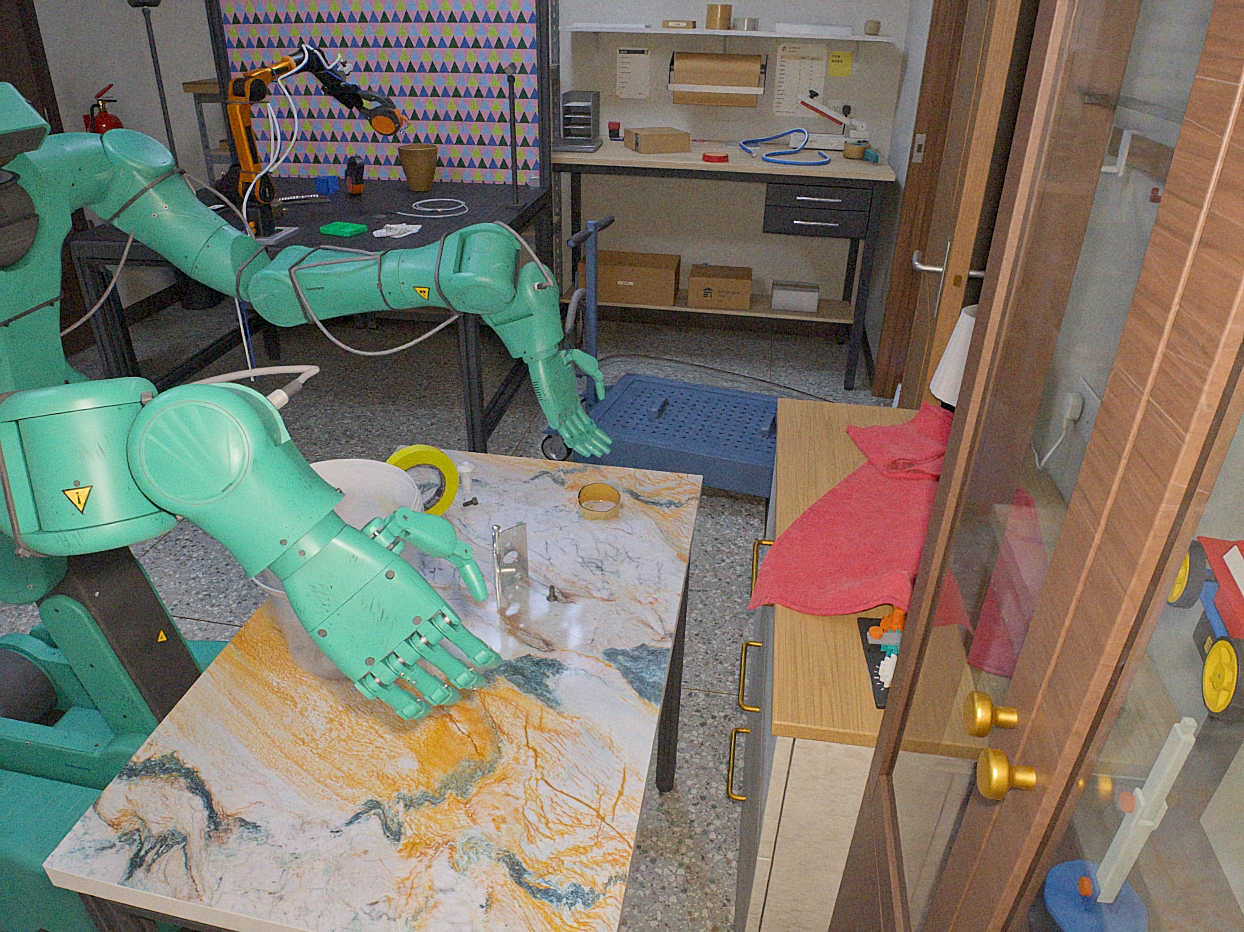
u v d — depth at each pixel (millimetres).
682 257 4017
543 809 815
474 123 3159
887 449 1384
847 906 915
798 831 975
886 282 3399
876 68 3485
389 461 1192
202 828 782
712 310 3746
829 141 3516
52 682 1408
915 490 1310
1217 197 302
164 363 3679
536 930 704
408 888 736
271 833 780
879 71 3488
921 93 2912
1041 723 428
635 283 3756
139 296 4135
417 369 3653
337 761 860
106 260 2516
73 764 1235
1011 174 572
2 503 476
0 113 856
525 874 752
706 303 3771
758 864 1019
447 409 3304
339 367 3661
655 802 1697
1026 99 549
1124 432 366
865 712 904
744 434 2765
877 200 3150
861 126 3477
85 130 3658
